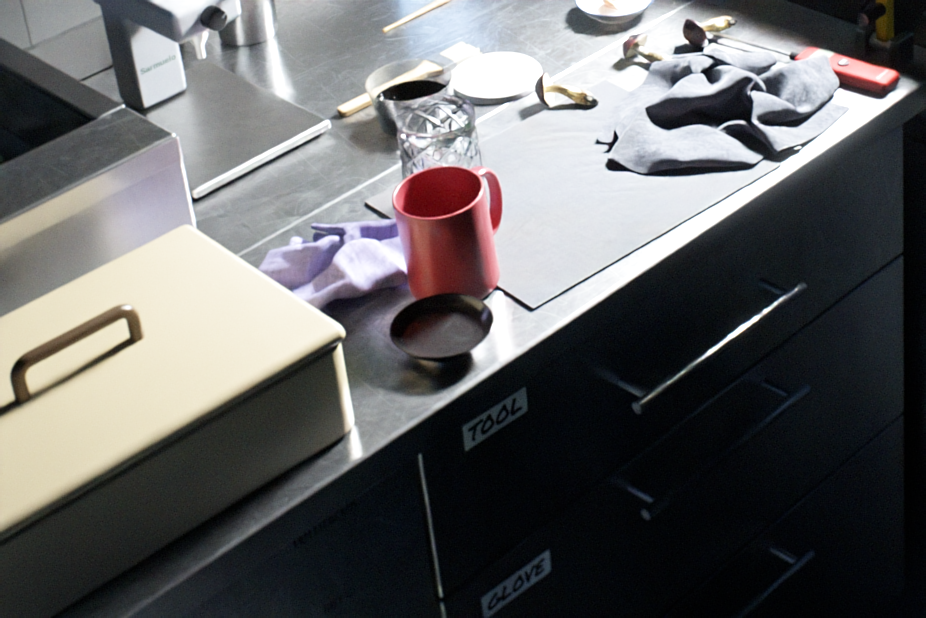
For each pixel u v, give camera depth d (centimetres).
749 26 206.6
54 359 146.0
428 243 161.2
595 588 180.8
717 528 193.5
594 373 171.5
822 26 212.6
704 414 186.1
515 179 182.1
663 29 207.7
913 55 203.7
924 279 208.1
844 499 210.6
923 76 200.6
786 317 191.9
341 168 187.3
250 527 142.0
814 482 204.9
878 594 222.6
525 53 205.5
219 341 146.3
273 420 144.2
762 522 199.4
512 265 169.2
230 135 192.2
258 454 144.2
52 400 141.4
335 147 191.0
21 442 137.3
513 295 165.1
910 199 204.9
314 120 193.5
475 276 163.7
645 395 171.6
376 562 157.2
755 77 187.0
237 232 178.5
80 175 161.2
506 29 211.0
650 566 186.6
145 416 138.8
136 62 195.7
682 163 180.3
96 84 207.6
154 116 197.1
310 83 203.6
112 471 134.9
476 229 162.1
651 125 185.9
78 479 133.4
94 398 141.2
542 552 173.2
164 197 167.8
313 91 201.9
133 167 163.6
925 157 200.9
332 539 152.6
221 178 185.2
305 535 150.2
